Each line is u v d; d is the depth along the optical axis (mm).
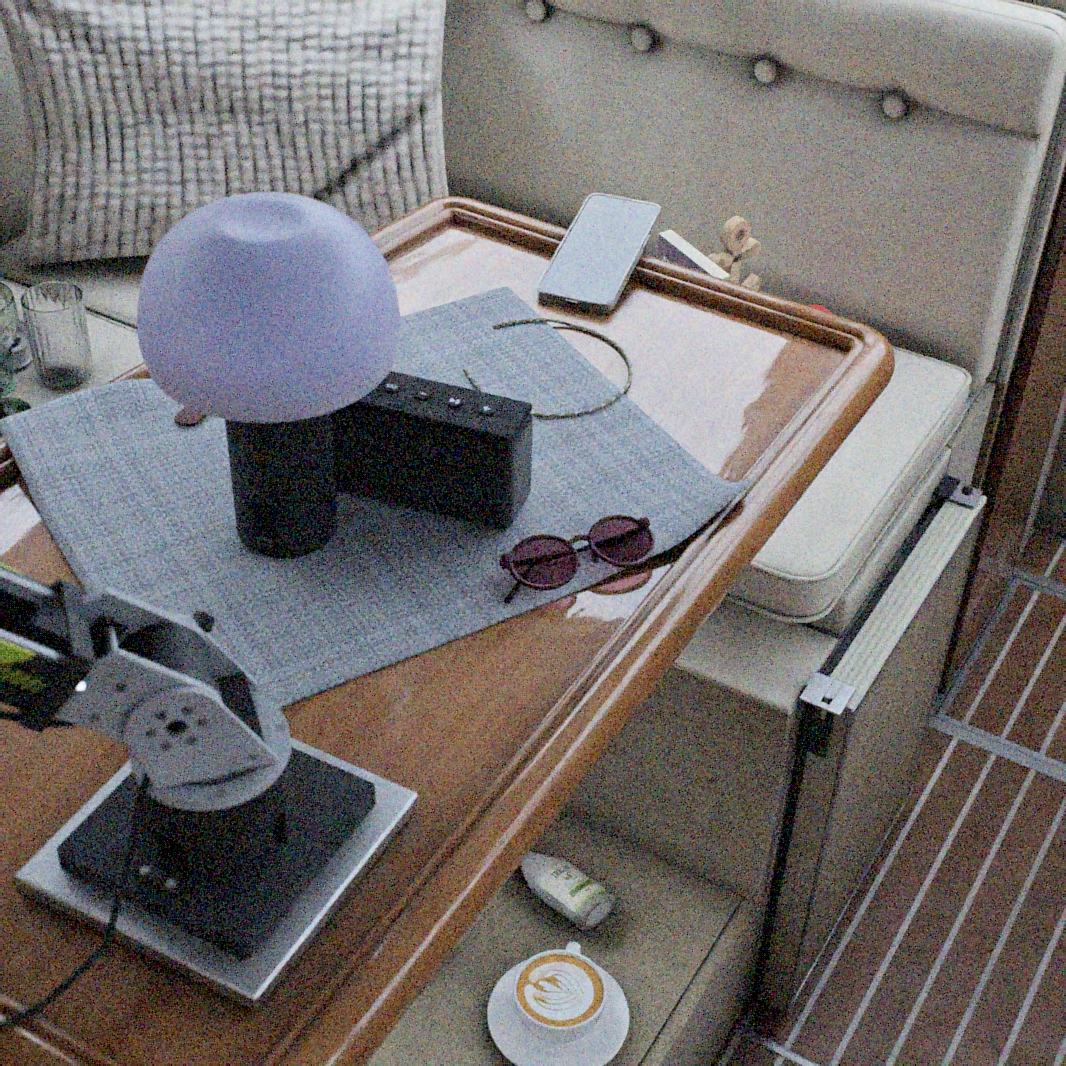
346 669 1190
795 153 1965
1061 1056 2041
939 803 2344
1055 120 1862
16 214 2165
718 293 1575
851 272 2012
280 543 1269
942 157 1878
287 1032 955
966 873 2251
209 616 989
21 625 929
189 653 950
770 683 1738
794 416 1433
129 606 948
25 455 1345
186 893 999
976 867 2259
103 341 1963
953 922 2188
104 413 1396
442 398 1287
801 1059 2023
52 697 892
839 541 1727
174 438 1393
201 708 935
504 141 2169
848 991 2102
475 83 2143
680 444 1410
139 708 920
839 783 1780
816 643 1786
